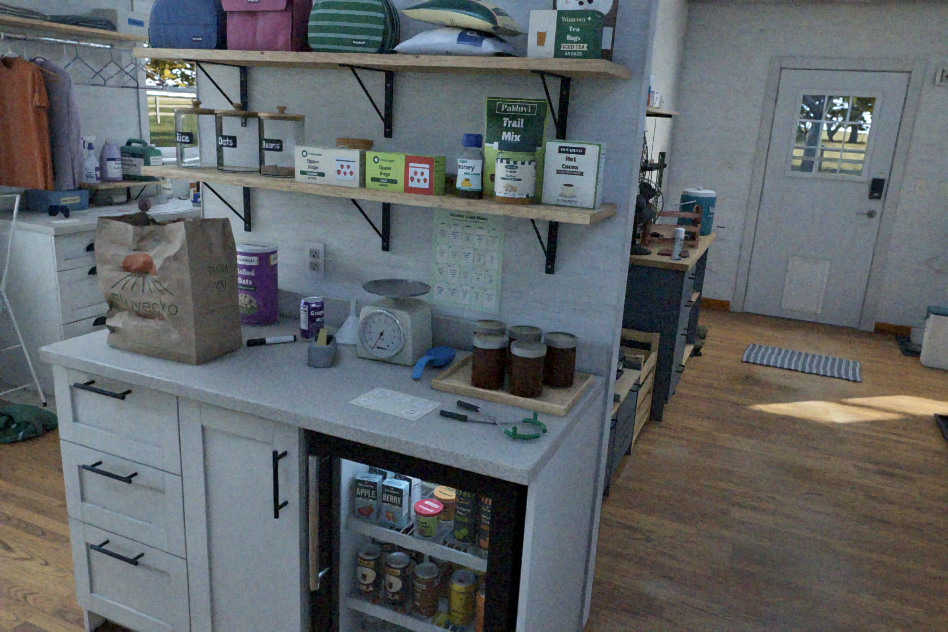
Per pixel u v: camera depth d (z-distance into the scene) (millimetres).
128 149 4436
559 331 1966
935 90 5499
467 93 1919
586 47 1567
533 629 1621
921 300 5849
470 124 1935
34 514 2771
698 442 3736
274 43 1896
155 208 4306
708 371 4831
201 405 1750
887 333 5987
